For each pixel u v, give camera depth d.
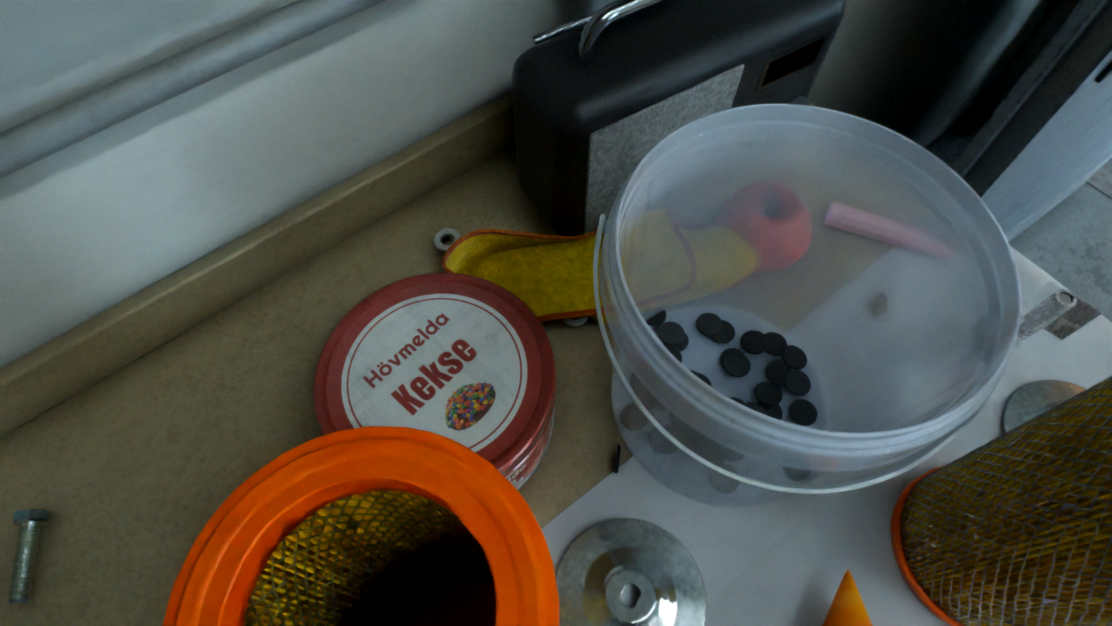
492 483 0.192
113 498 0.442
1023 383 0.479
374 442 0.196
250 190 0.468
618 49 0.434
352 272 0.532
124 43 0.345
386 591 0.346
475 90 0.540
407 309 0.433
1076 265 1.604
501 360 0.414
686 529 0.430
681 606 0.402
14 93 0.329
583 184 0.464
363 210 0.535
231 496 0.191
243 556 0.181
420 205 0.566
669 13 0.452
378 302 0.436
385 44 0.452
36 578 0.417
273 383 0.484
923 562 0.393
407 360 0.415
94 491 0.445
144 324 0.474
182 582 0.180
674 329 0.490
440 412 0.397
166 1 0.344
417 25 0.457
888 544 0.424
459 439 0.389
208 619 0.173
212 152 0.427
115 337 0.465
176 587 0.179
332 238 0.536
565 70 0.424
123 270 0.448
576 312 0.485
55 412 0.474
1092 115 0.852
